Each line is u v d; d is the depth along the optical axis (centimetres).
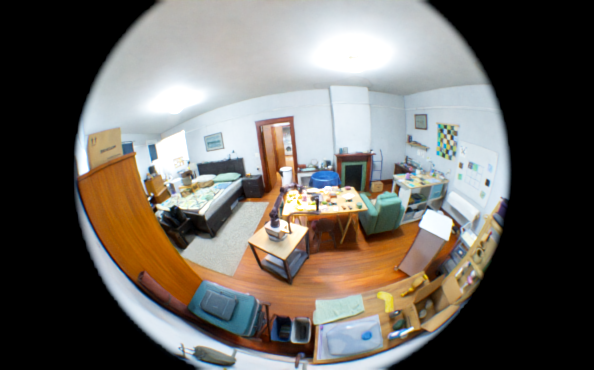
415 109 240.4
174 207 196.5
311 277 145.9
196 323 50.2
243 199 390.1
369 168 330.0
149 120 195.4
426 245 80.4
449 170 149.7
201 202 255.1
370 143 313.0
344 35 82.8
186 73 107.2
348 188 224.6
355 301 57.6
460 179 116.0
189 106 244.4
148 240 53.1
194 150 411.8
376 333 24.0
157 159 377.0
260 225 270.0
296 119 347.4
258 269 164.0
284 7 46.4
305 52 127.2
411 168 261.0
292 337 54.7
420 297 28.2
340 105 293.2
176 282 62.4
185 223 204.1
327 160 365.3
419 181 181.3
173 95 149.7
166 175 443.0
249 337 42.5
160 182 312.4
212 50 85.0
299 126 352.7
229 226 266.9
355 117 297.6
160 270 52.4
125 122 115.1
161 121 254.5
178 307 39.8
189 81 131.9
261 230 163.0
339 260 166.2
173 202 253.2
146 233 53.3
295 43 105.1
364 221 199.6
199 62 97.3
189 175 574.3
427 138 219.0
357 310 49.7
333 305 59.2
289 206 200.3
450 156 144.0
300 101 330.0
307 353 40.6
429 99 174.0
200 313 44.1
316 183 284.9
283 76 210.2
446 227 69.3
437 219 86.4
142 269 35.4
